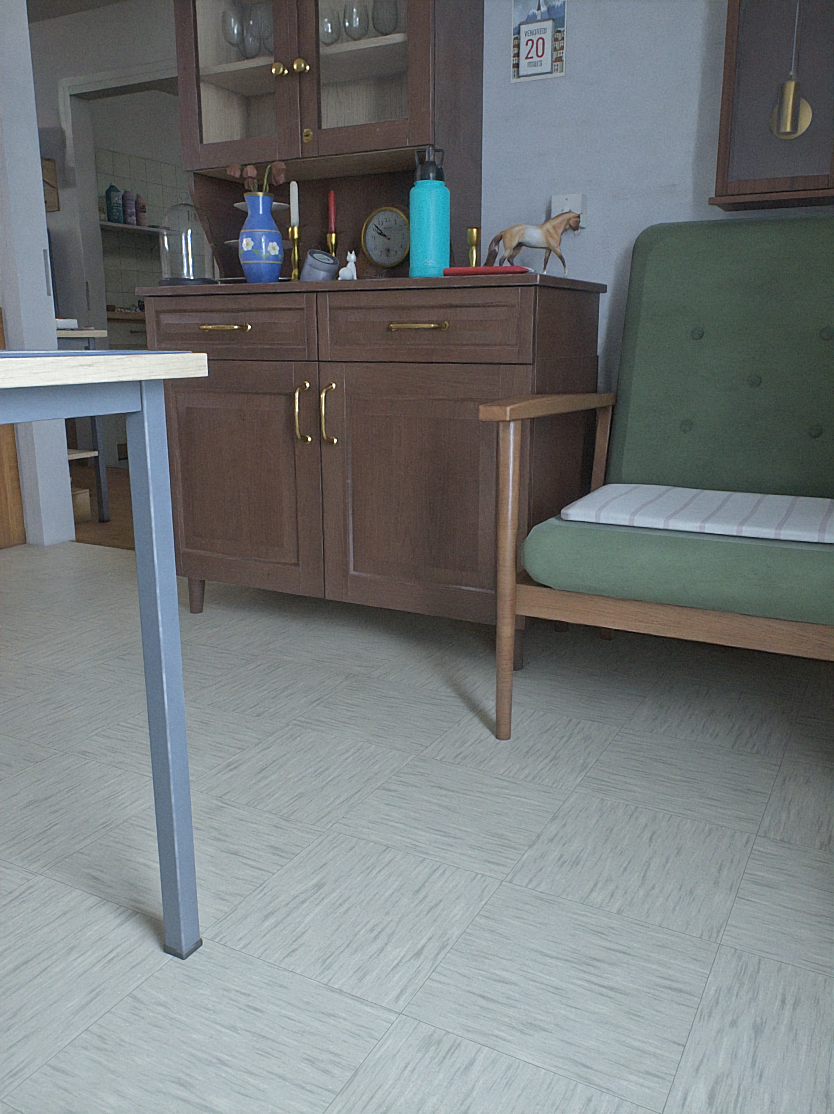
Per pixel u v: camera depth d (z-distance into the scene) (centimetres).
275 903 126.4
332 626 246.6
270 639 236.2
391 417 209.2
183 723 109.9
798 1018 104.9
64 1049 100.6
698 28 204.3
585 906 125.5
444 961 114.6
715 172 208.7
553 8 217.6
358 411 213.3
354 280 204.6
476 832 144.3
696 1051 100.1
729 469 195.6
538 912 124.3
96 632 242.1
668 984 110.4
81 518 385.8
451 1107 92.9
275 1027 103.7
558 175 225.4
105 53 482.6
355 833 144.1
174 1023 104.3
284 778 162.0
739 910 124.6
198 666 217.0
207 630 243.5
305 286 210.8
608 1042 101.4
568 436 215.5
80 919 123.0
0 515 334.6
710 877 132.2
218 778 162.1
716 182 196.1
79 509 384.3
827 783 159.8
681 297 201.4
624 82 213.9
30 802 153.9
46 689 203.1
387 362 208.8
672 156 212.3
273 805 152.7
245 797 155.4
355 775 163.1
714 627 154.9
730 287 196.7
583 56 216.9
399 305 202.4
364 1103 93.4
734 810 150.8
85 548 337.9
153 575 103.5
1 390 83.7
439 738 178.0
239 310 223.4
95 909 125.1
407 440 208.5
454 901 126.7
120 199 602.4
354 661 220.1
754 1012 105.8
